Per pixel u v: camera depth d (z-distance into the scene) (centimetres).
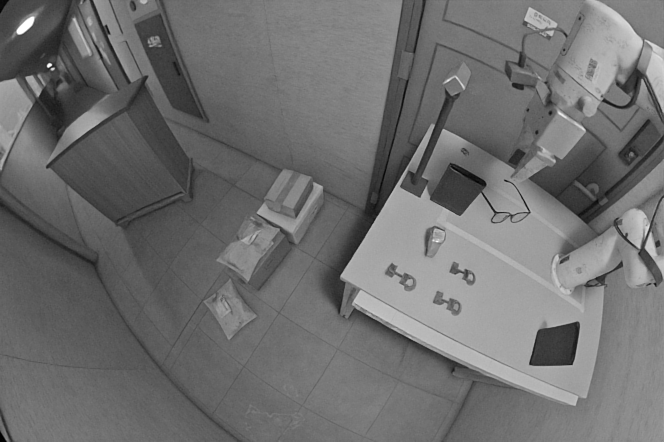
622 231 24.4
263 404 101.0
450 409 98.5
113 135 86.9
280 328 123.0
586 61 10.5
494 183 59.9
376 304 44.8
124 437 36.1
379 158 110.1
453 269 45.6
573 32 10.3
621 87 9.2
